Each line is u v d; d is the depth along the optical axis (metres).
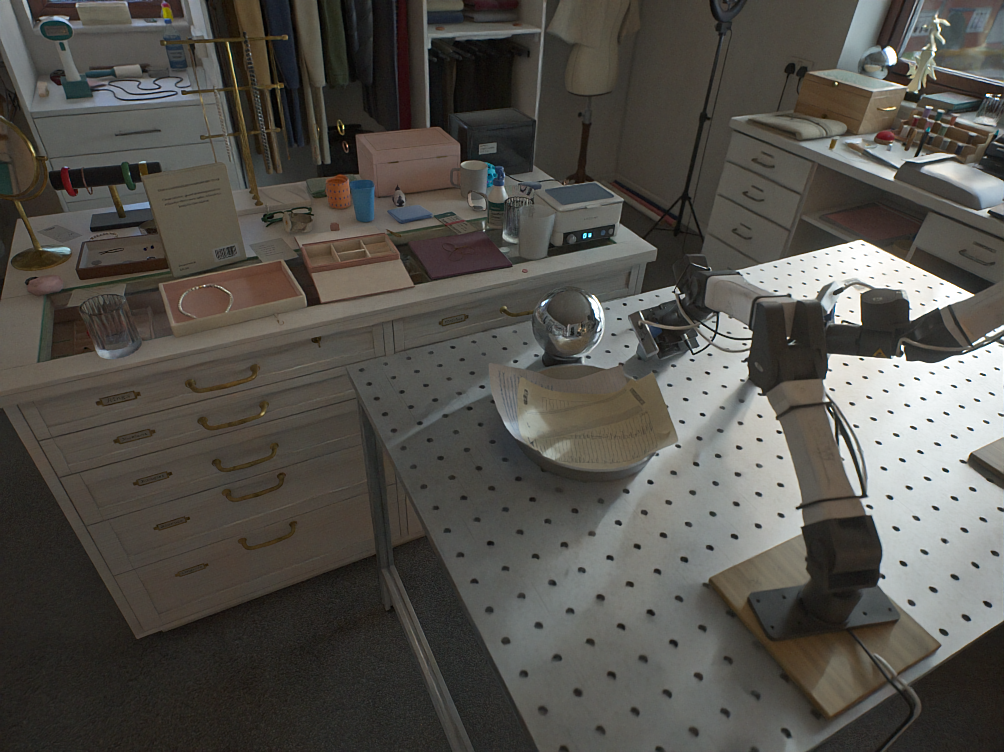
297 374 1.403
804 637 0.855
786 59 3.131
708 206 3.840
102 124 2.519
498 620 0.870
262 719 1.571
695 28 3.591
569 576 0.930
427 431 1.164
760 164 2.687
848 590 0.829
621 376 1.258
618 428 1.187
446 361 1.337
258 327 1.312
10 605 1.784
